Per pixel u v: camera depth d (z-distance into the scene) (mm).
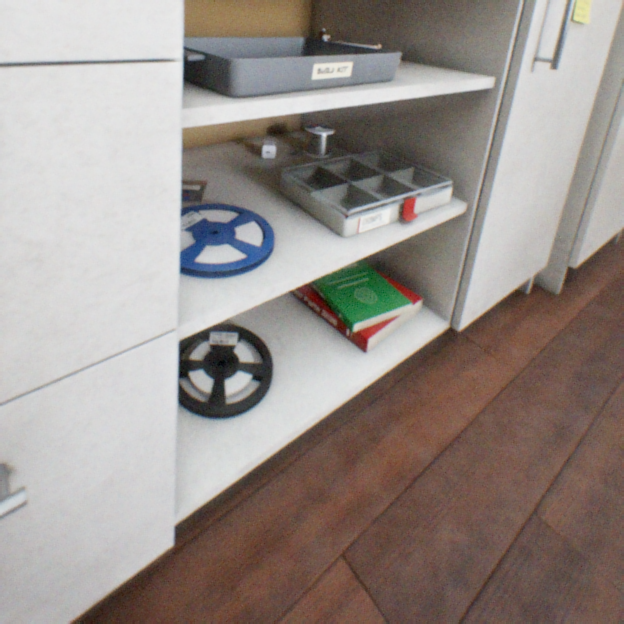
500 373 869
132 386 390
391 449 704
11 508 306
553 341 966
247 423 620
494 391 827
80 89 294
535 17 681
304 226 665
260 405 649
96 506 403
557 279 1124
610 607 532
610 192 1101
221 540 572
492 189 760
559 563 572
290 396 667
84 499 392
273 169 881
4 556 357
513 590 542
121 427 395
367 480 656
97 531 412
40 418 343
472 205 782
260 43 690
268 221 672
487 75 734
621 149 1051
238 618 501
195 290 504
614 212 1193
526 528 608
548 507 637
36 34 269
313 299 849
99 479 396
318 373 712
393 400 793
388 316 800
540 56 732
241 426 615
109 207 330
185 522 589
